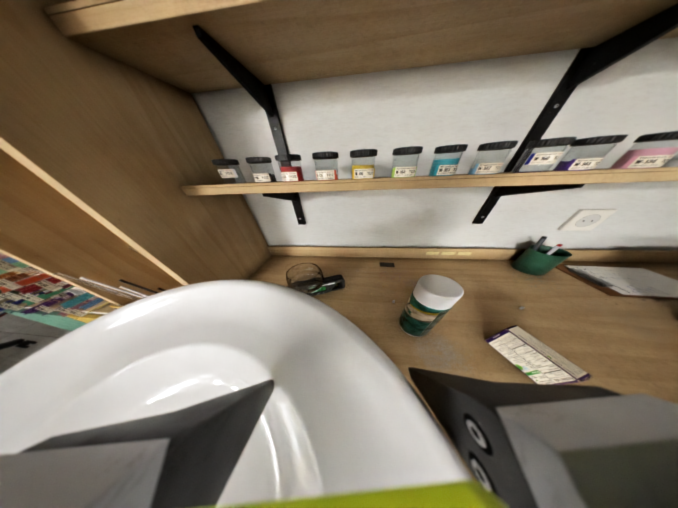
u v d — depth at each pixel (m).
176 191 0.309
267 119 0.359
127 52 0.216
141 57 0.226
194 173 0.342
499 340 0.277
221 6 0.164
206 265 0.375
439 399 0.058
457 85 0.296
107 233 0.440
